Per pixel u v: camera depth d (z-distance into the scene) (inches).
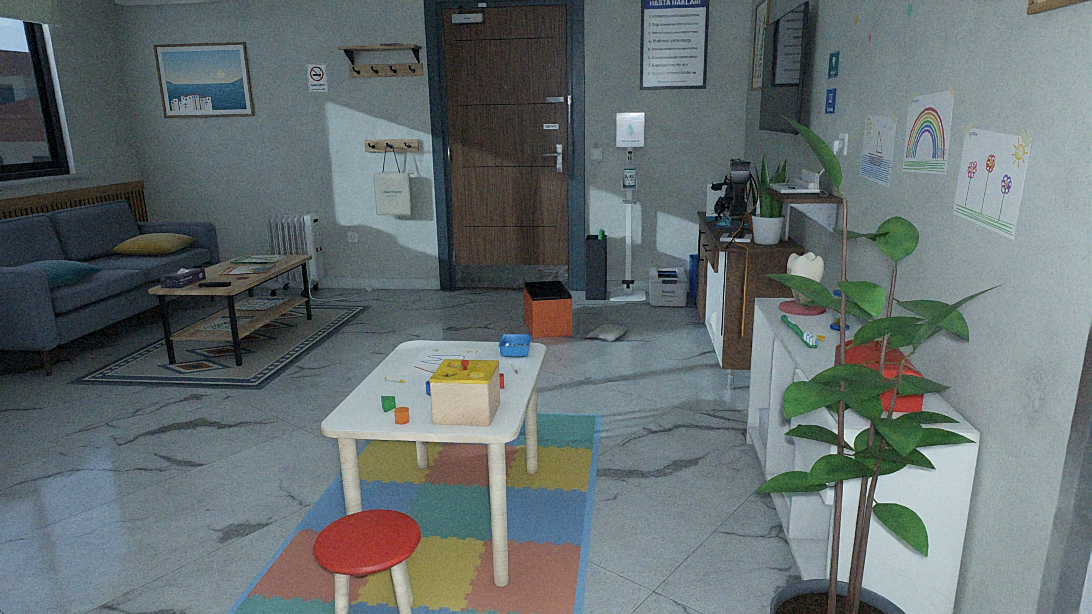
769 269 129.04
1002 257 60.53
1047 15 54.44
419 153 211.06
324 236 221.40
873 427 56.02
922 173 77.39
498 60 201.49
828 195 110.09
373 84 207.33
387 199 212.92
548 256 214.70
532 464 105.74
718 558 85.77
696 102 198.16
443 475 106.25
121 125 214.13
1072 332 50.83
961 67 68.56
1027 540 56.16
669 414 126.79
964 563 66.55
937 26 74.09
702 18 192.00
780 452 98.41
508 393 85.33
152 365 156.30
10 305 145.58
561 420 124.55
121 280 168.46
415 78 205.47
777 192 115.29
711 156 201.49
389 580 82.43
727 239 134.43
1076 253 50.50
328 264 223.69
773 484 58.14
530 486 102.67
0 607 79.38
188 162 220.28
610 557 86.34
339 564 66.83
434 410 76.62
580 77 199.37
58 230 178.02
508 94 203.62
